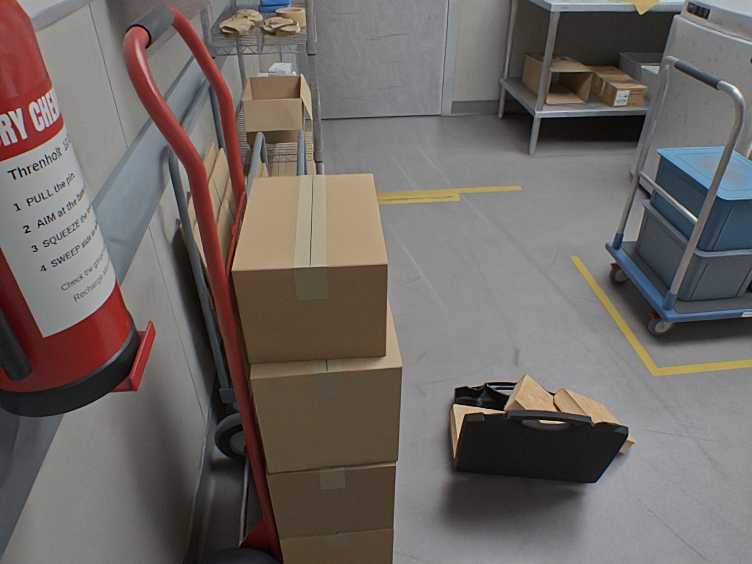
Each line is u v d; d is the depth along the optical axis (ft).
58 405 1.675
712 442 5.345
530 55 11.554
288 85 7.064
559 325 6.805
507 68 12.188
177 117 4.495
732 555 4.412
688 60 8.182
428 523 4.684
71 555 2.403
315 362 2.949
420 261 7.964
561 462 4.561
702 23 7.946
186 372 4.560
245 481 4.623
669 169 6.303
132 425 3.267
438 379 6.066
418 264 7.901
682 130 8.458
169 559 3.761
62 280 1.510
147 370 3.602
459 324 6.825
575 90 11.401
